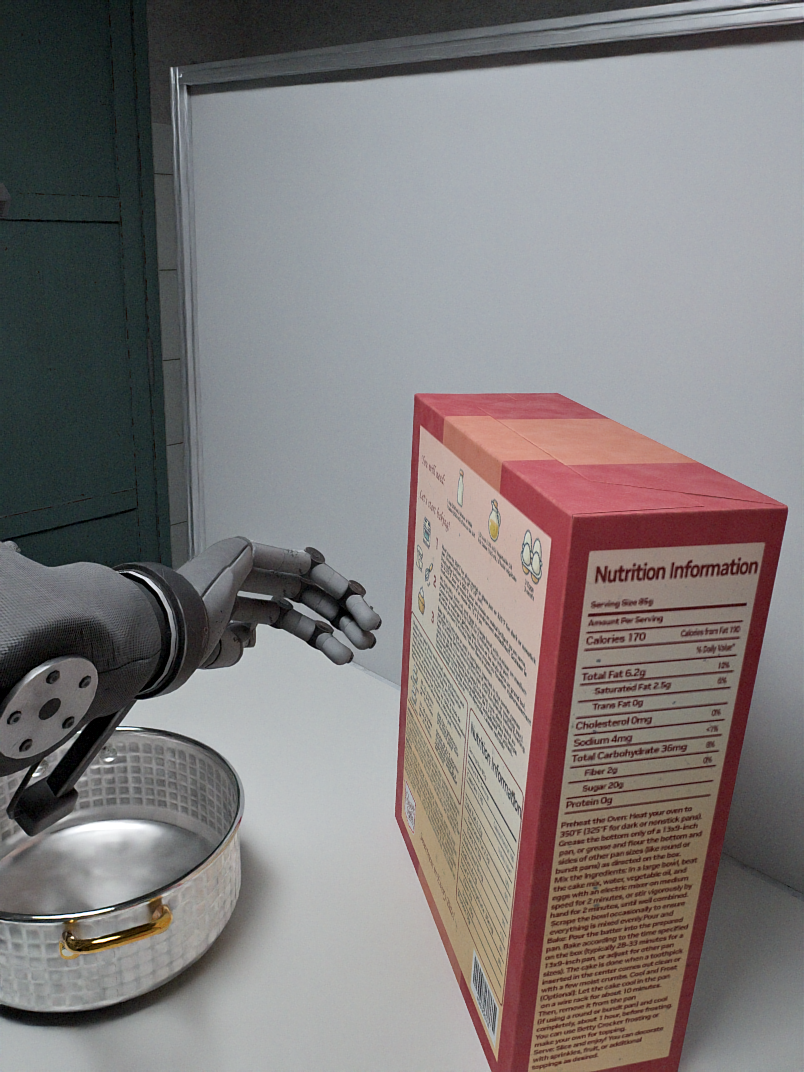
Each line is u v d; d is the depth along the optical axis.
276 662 1.165
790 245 0.693
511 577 0.540
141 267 1.991
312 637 0.588
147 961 0.640
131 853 0.806
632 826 0.534
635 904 0.557
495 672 0.575
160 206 1.979
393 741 1.003
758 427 0.741
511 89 0.833
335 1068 0.618
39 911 0.736
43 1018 0.646
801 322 0.699
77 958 0.615
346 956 0.712
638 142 0.759
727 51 0.694
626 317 0.802
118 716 0.435
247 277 1.162
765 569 0.494
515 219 0.861
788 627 0.760
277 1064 0.619
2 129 1.712
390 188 0.961
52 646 0.341
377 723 1.037
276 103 1.055
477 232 0.895
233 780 0.750
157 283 2.028
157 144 1.937
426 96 0.902
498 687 0.571
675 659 0.500
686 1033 0.656
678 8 0.693
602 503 0.474
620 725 0.506
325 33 1.871
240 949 0.714
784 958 0.727
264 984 0.683
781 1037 0.656
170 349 2.092
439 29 1.689
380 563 1.102
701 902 0.570
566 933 0.551
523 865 0.541
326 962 0.705
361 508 1.105
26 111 1.736
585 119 0.788
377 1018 0.658
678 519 0.469
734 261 0.725
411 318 0.981
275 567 0.552
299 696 1.087
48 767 0.800
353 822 0.868
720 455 0.769
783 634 0.764
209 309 1.235
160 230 1.994
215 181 1.166
